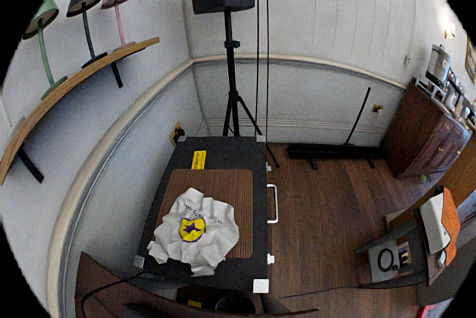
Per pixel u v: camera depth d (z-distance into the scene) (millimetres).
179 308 158
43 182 124
